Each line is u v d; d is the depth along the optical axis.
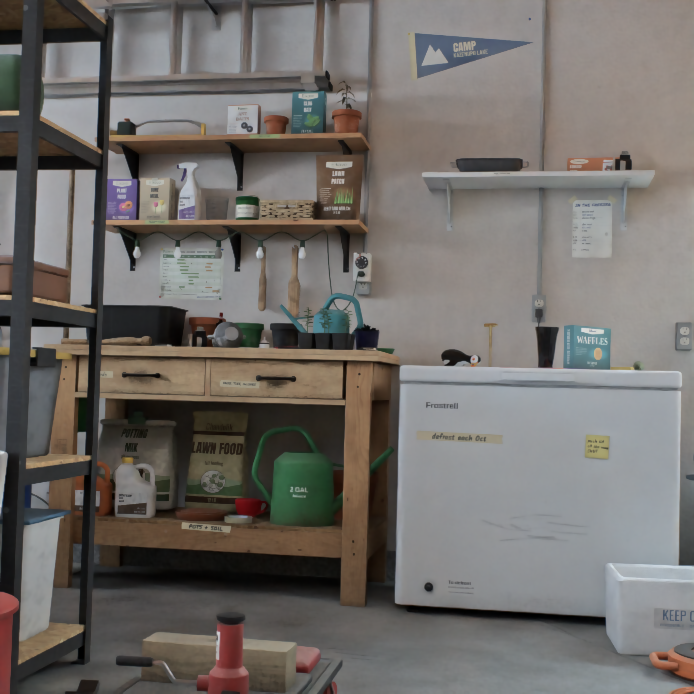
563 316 4.250
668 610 3.164
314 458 3.947
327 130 4.455
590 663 3.066
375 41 4.436
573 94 4.284
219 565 4.452
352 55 4.451
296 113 4.314
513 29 4.338
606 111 4.258
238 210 4.350
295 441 4.417
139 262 4.573
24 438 2.538
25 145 2.548
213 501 4.246
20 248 2.538
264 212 4.263
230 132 4.395
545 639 3.354
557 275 4.262
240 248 4.493
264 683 2.313
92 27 2.891
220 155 4.531
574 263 4.252
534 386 3.651
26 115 2.551
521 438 3.639
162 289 4.547
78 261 4.622
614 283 4.221
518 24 4.335
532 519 3.620
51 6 2.849
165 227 4.384
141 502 4.037
